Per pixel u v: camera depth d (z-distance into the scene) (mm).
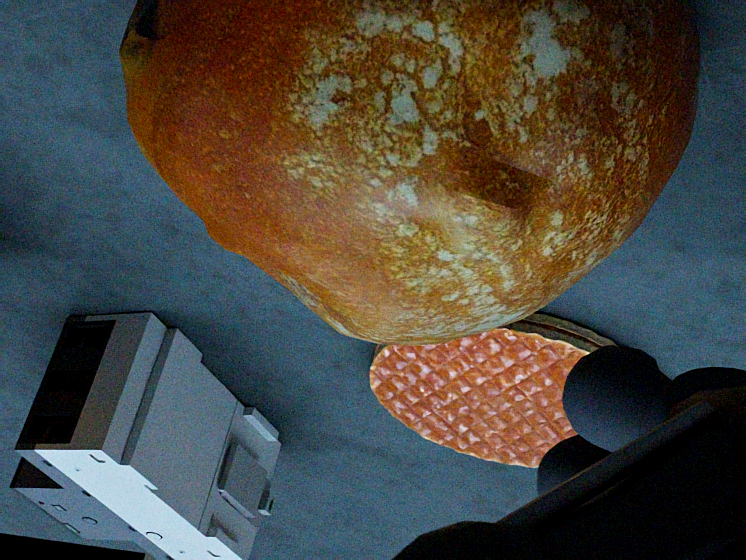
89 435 357
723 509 94
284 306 356
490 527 91
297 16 196
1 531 587
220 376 402
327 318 247
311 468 447
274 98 200
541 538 91
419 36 193
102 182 324
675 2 210
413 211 202
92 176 323
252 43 200
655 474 97
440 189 200
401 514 464
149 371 373
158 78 218
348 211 204
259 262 255
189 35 208
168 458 378
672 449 99
